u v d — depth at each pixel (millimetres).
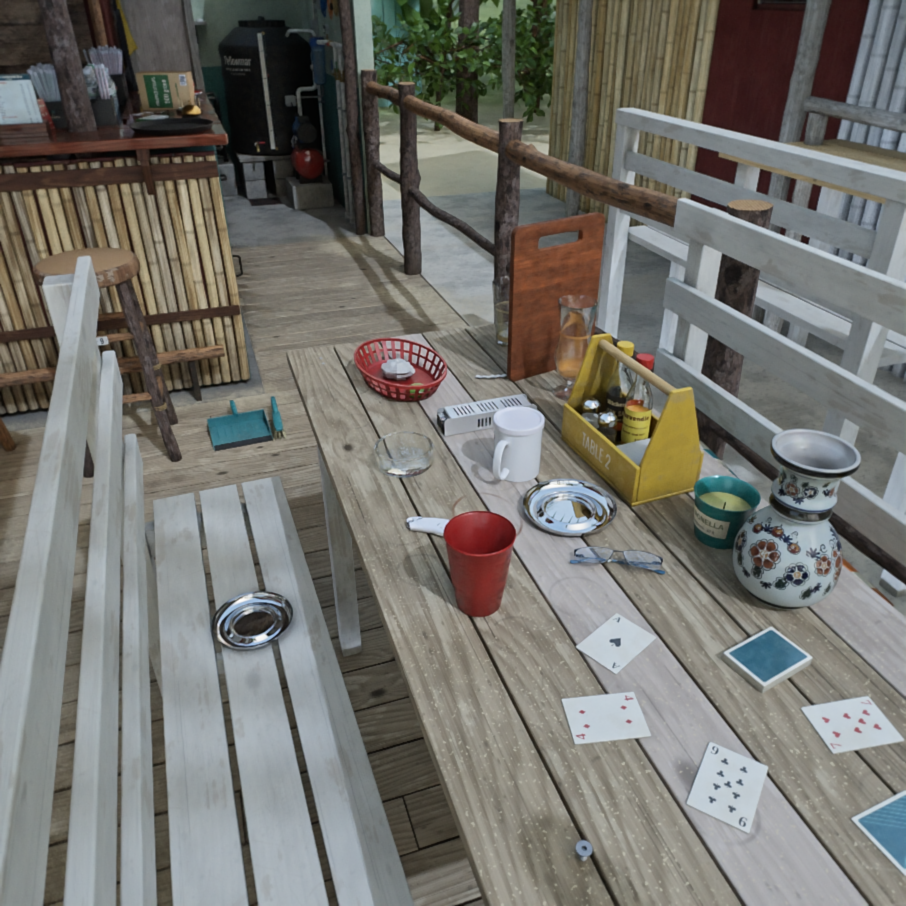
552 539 1165
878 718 873
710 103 4845
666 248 3138
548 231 1509
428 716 881
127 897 823
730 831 759
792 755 834
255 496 1795
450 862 1668
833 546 982
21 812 495
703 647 971
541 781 808
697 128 2683
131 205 3162
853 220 3839
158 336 3454
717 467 1340
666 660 953
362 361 1671
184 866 1035
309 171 6587
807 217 2291
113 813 758
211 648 1379
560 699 901
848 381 1464
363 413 1516
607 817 772
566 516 1213
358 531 1184
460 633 994
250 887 1623
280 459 3113
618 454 1241
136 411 3476
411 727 1975
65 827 1741
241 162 7009
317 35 6439
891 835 752
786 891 708
